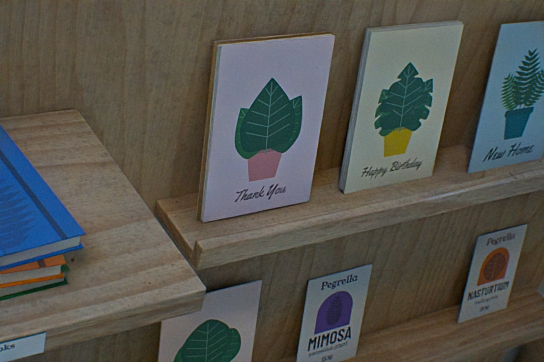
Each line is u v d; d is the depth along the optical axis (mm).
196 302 559
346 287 1001
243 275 903
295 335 1017
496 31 881
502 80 888
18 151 566
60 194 596
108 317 525
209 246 728
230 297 890
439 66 842
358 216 807
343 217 797
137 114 712
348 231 813
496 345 1116
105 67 670
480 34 871
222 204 767
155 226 591
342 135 855
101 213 590
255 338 980
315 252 943
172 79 709
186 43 695
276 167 782
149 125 725
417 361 1059
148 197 772
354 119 815
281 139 772
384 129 837
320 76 766
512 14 878
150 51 682
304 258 940
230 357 925
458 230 1064
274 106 753
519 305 1197
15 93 643
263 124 755
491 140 917
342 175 839
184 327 873
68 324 511
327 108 821
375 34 783
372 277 1028
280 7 722
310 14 743
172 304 548
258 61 725
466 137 961
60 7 621
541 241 1188
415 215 853
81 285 535
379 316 1088
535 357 1385
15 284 507
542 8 897
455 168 921
